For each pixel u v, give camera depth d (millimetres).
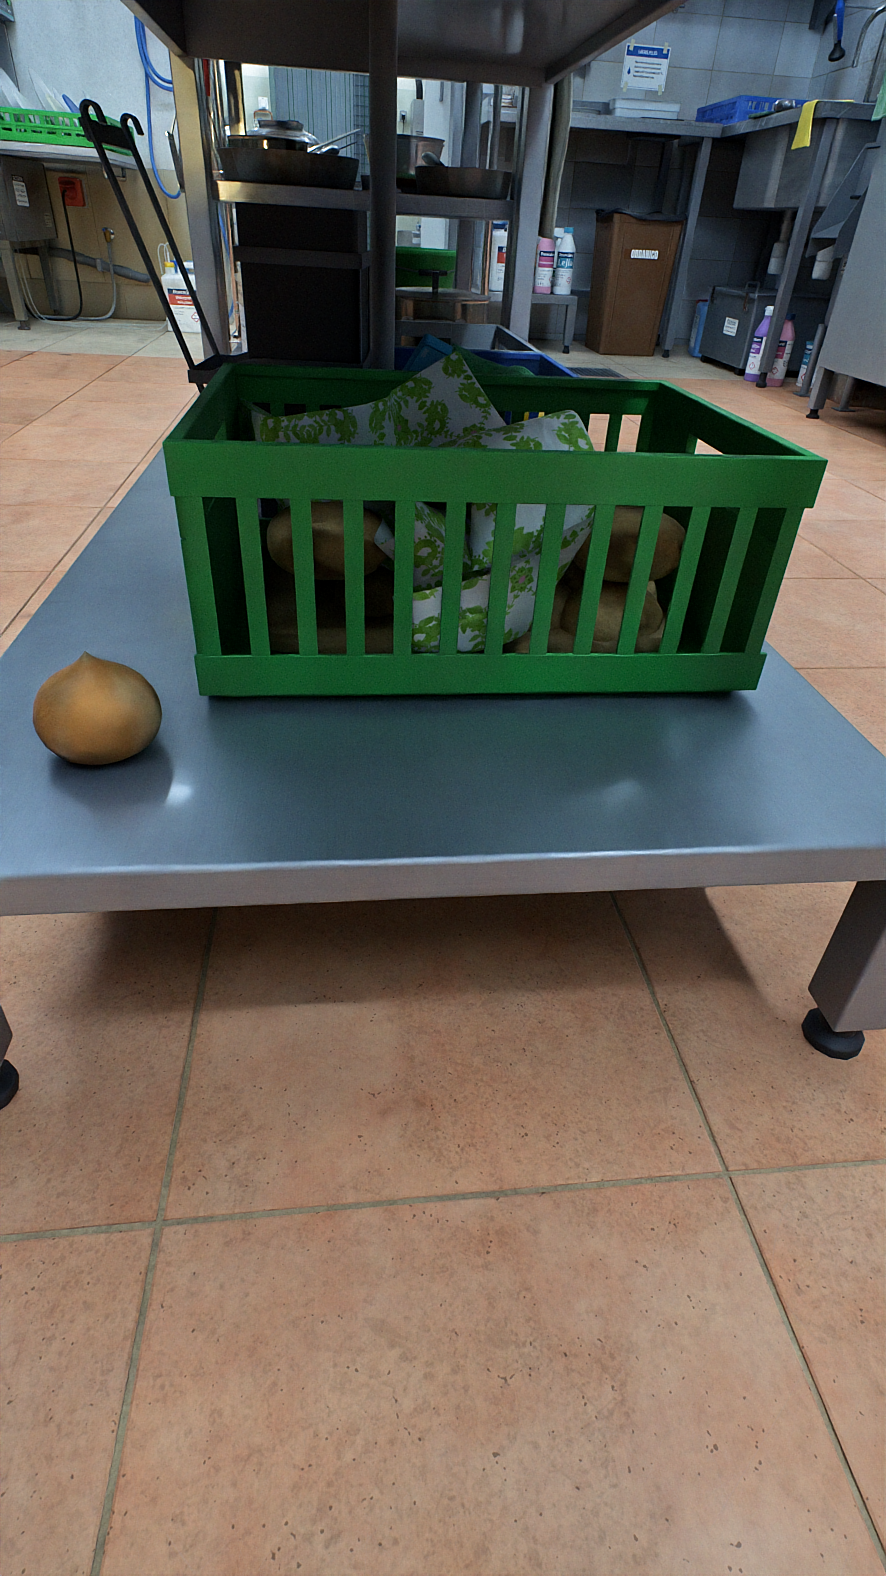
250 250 735
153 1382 396
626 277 3672
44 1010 573
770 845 449
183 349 783
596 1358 414
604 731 543
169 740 506
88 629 632
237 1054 551
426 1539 355
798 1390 407
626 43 3640
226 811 449
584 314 4238
